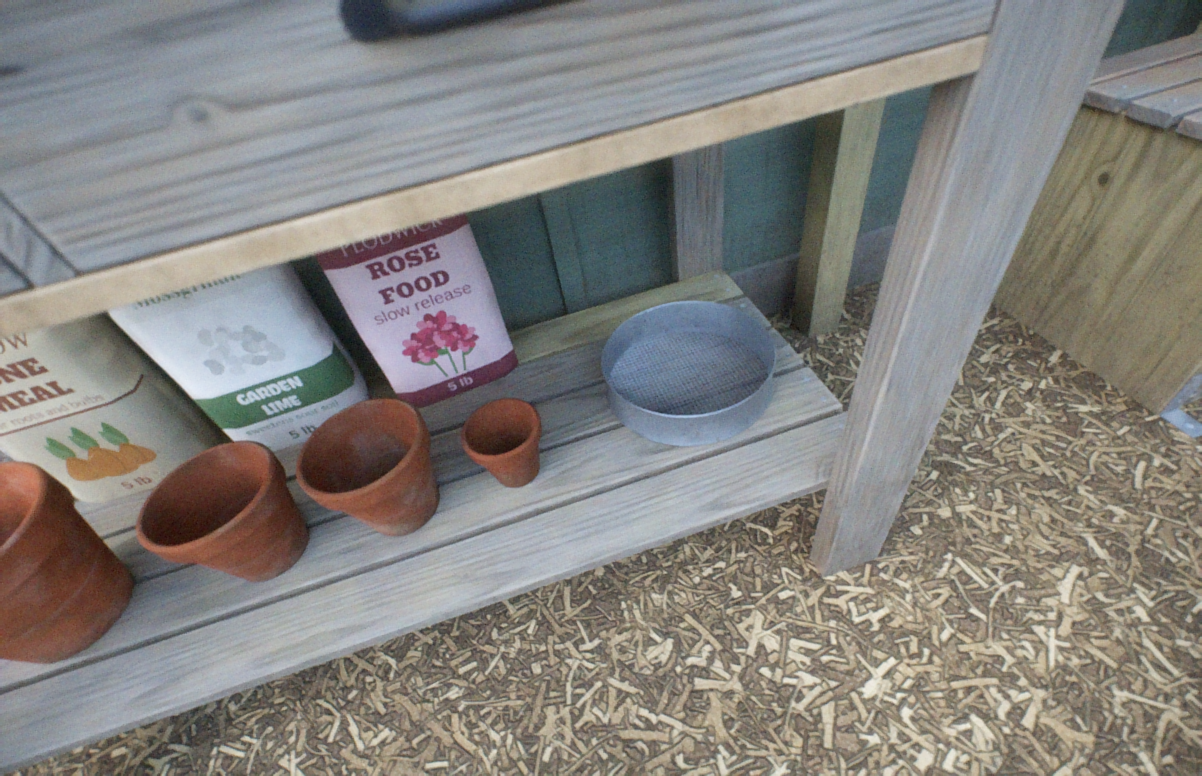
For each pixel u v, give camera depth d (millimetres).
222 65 227
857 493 648
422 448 648
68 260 259
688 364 849
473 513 730
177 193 253
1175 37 1065
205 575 724
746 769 657
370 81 245
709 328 902
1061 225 959
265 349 749
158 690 624
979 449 912
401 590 667
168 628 677
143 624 686
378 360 813
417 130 263
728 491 696
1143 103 782
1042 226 993
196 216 261
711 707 707
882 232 1166
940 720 662
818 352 1124
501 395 881
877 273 1245
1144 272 858
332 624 649
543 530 696
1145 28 1032
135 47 216
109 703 622
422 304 769
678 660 753
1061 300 1001
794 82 300
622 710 720
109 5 206
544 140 283
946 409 978
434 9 198
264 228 275
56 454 764
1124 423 906
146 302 666
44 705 632
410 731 740
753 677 724
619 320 971
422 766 709
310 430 860
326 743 745
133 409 757
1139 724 632
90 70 216
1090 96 841
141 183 246
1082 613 720
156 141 237
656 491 712
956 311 470
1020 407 958
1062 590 743
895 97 981
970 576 773
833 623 756
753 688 715
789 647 743
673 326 912
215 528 705
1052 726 642
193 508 685
